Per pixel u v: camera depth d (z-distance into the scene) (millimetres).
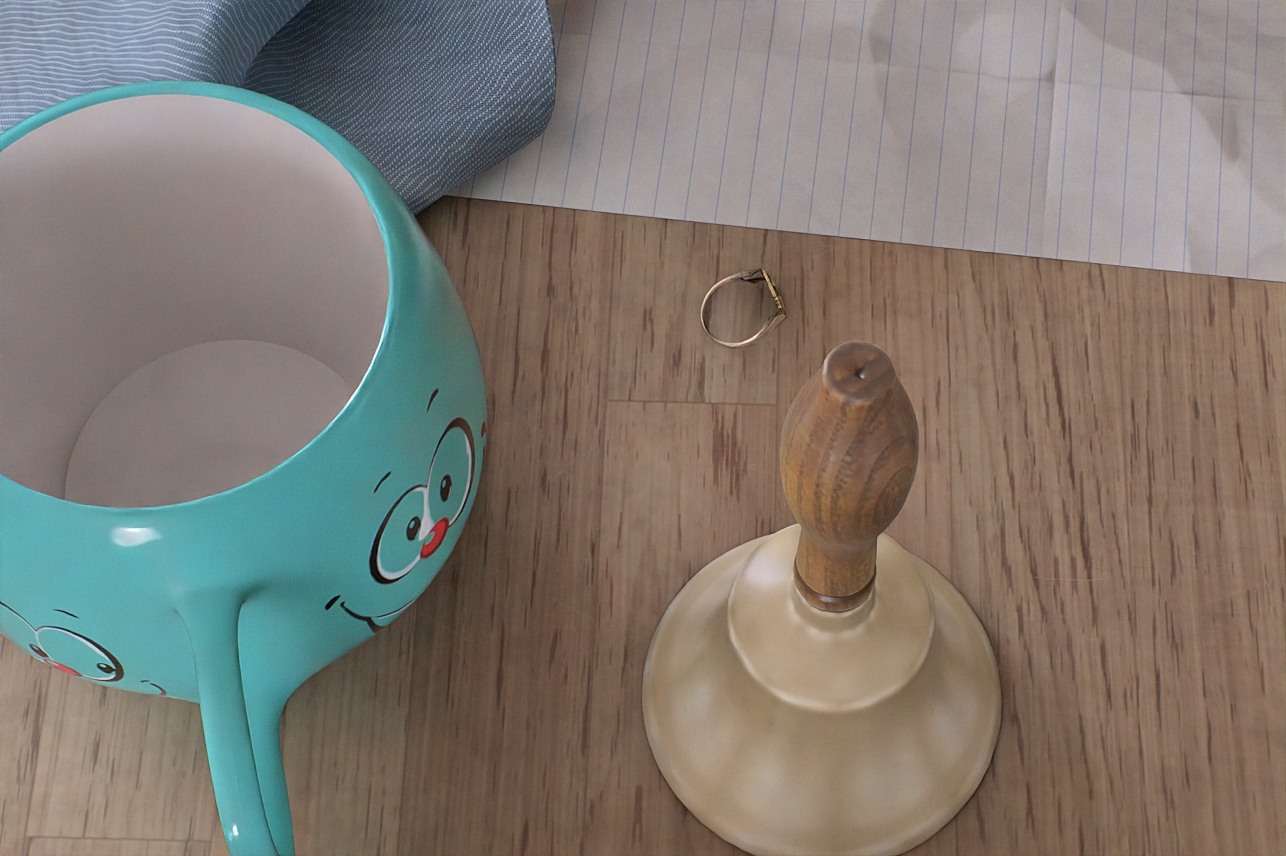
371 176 522
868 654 529
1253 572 599
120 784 580
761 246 638
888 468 456
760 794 561
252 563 502
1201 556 600
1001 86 657
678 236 639
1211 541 602
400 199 528
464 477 545
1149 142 649
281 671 542
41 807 578
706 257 637
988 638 589
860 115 654
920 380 621
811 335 627
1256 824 573
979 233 638
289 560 507
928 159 648
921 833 567
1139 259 635
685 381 622
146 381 605
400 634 595
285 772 581
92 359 592
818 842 563
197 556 496
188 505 490
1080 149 648
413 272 515
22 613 523
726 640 543
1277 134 650
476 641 594
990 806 575
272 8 633
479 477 558
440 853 572
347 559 518
